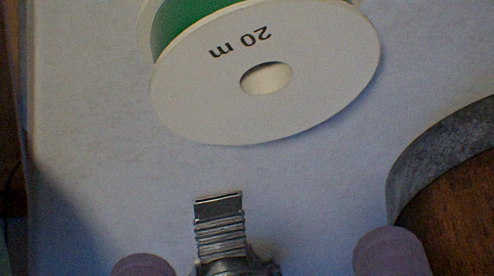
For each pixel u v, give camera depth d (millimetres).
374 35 310
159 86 308
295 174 418
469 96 399
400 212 411
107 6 313
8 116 1600
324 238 471
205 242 445
